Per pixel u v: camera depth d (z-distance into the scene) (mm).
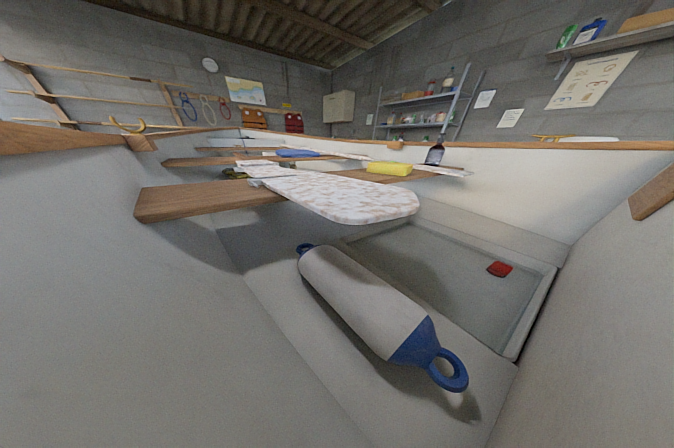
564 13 1433
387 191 389
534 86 1678
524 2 1563
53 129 198
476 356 271
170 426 96
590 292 268
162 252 272
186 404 114
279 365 228
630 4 1230
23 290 85
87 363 87
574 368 180
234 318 262
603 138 1290
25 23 1835
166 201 343
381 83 2891
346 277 303
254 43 2868
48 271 103
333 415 202
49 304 91
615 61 1336
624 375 137
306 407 192
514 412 197
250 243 546
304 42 2929
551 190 649
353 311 262
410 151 1139
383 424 204
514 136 1898
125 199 300
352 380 241
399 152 1210
